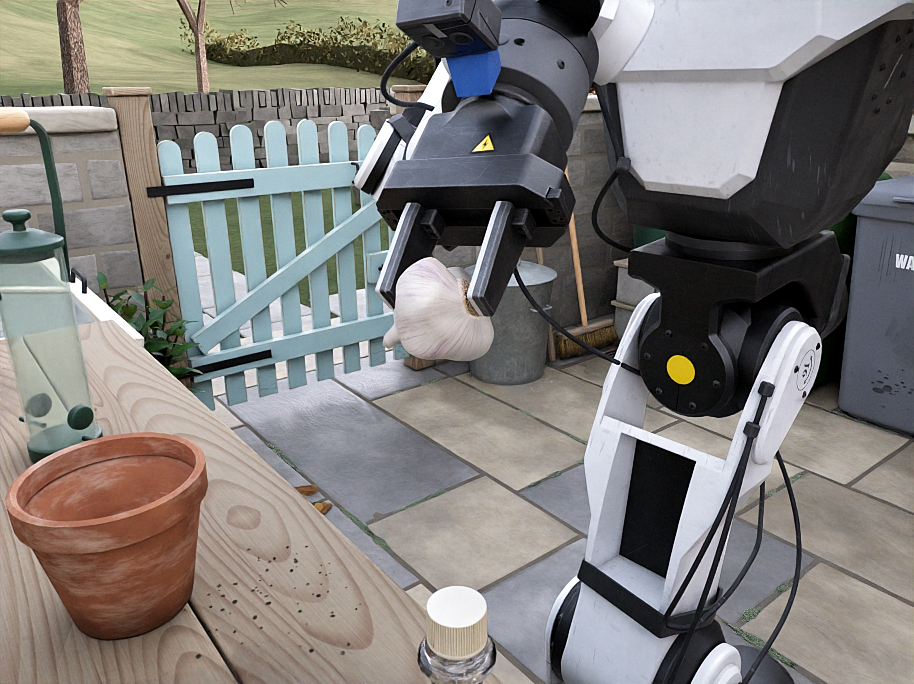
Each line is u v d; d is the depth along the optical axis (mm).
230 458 709
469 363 3156
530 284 2853
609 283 3878
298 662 458
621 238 3843
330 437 2595
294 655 464
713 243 645
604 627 740
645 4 489
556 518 2111
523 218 392
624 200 668
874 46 510
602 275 3827
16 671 453
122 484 529
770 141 549
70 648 471
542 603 1764
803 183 561
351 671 451
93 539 426
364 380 3094
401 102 619
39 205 2118
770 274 625
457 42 384
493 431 2634
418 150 433
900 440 2554
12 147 2038
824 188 564
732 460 646
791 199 568
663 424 2684
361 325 2942
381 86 579
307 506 628
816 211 573
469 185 394
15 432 765
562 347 3280
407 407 2832
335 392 2974
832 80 522
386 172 682
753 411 644
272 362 2733
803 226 584
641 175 628
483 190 393
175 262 2439
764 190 565
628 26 484
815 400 2877
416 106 639
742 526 2064
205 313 4115
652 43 573
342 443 2553
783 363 651
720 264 633
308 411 2802
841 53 513
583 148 3477
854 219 2683
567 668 771
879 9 481
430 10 366
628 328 761
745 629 1676
